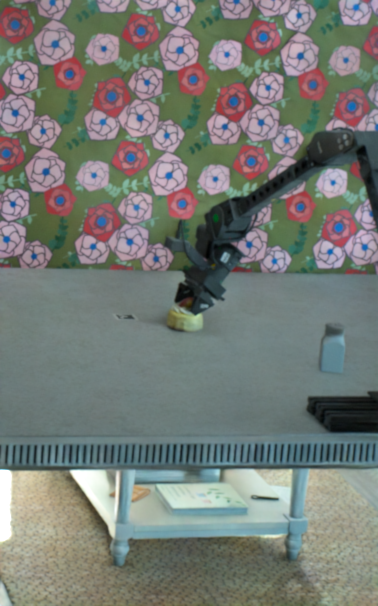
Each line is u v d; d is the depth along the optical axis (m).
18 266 4.144
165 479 4.852
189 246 3.654
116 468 2.999
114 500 4.698
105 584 4.430
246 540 4.791
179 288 3.743
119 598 4.351
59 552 4.614
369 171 3.232
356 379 3.412
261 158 4.219
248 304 3.950
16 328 3.607
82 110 4.099
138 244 4.197
